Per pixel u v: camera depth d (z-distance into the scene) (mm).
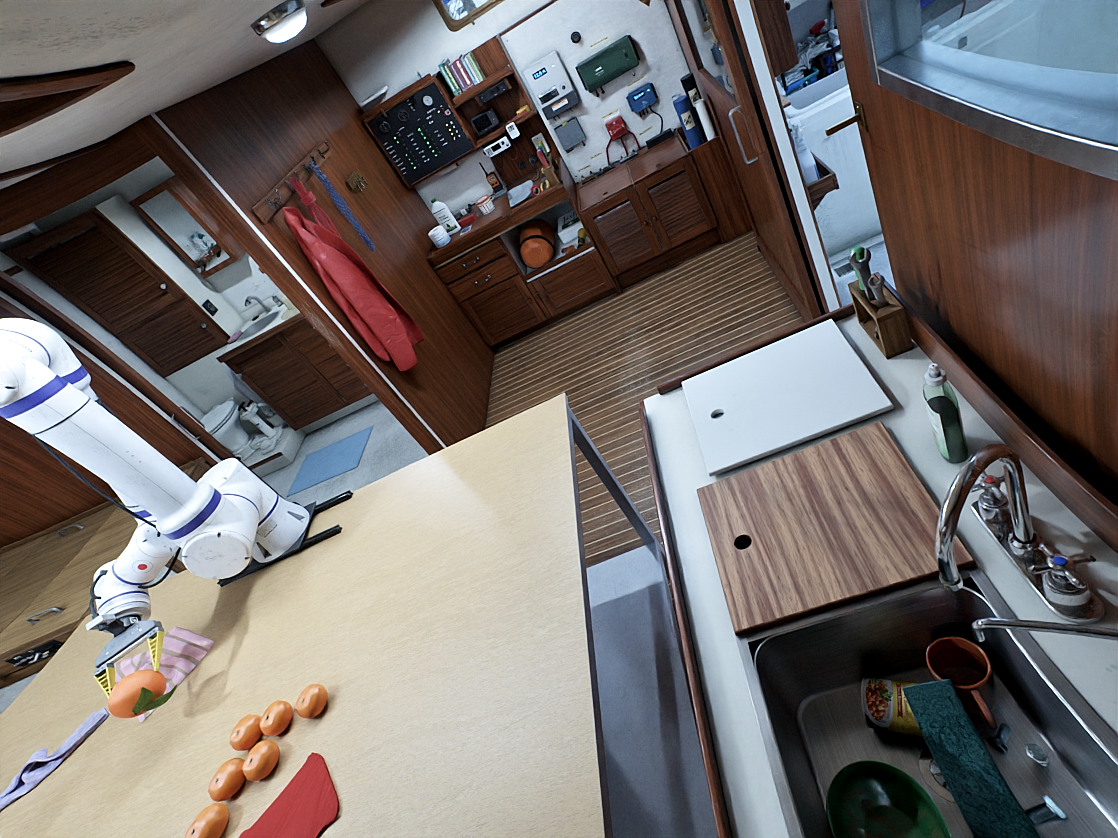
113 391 2908
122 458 1532
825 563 1101
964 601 1004
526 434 1822
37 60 923
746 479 1317
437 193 4326
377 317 2887
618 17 3680
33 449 3093
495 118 3926
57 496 3277
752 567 1163
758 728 978
